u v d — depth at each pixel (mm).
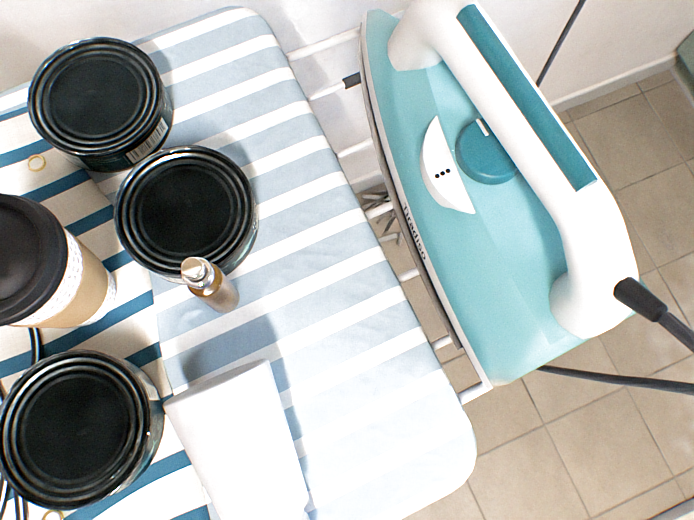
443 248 354
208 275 294
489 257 329
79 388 323
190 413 290
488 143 335
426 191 358
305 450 347
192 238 348
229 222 351
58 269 267
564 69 1169
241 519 293
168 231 349
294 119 402
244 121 401
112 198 385
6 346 358
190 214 352
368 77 415
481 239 332
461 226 338
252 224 354
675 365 1242
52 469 312
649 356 1246
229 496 293
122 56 377
